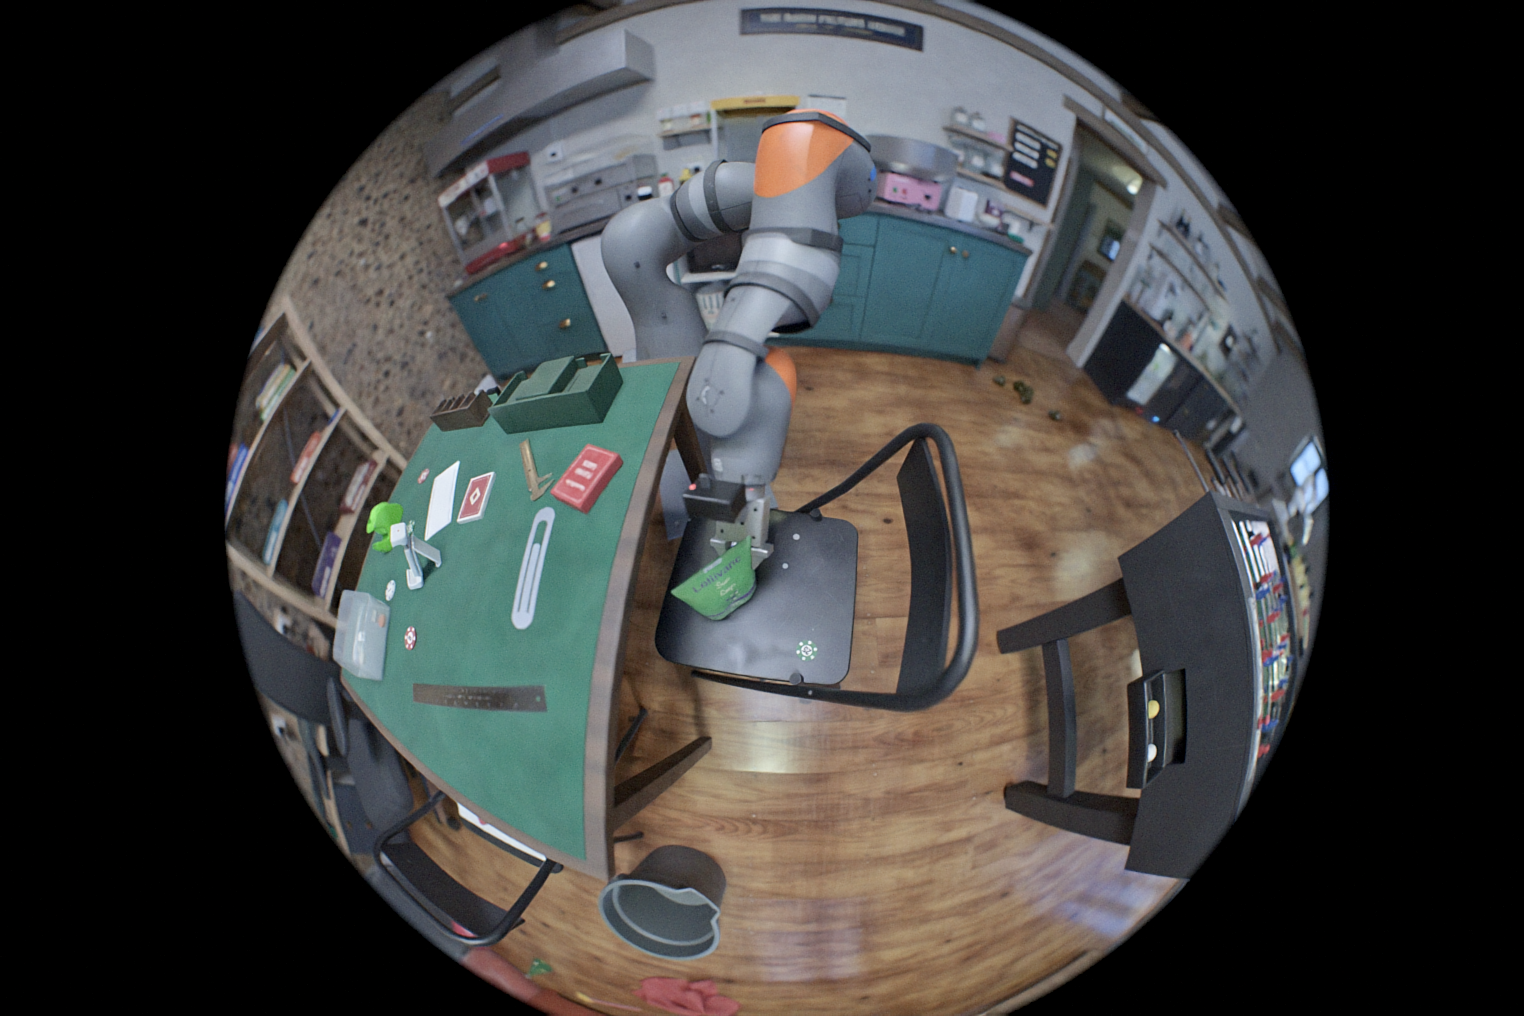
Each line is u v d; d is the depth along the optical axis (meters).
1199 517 0.231
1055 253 1.973
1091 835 0.241
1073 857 0.389
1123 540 1.123
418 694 0.222
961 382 1.685
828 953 0.360
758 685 0.576
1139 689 0.269
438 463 0.440
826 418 1.485
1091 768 0.611
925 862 0.563
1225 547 0.165
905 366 1.737
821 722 0.853
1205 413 1.252
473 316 1.270
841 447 1.392
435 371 1.194
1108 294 1.359
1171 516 1.191
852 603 0.598
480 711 0.234
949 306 1.401
